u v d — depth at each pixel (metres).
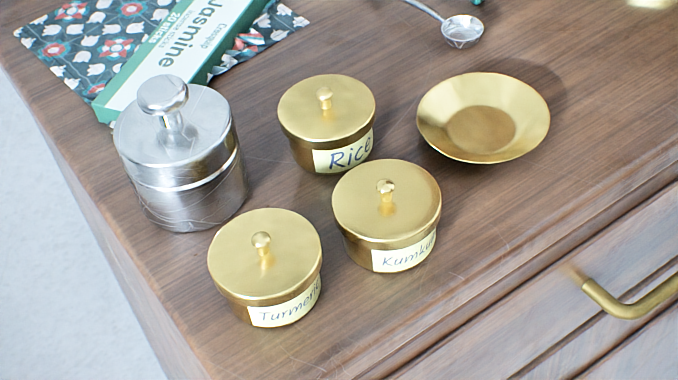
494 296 0.444
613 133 0.461
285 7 0.568
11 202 0.781
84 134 0.500
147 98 0.397
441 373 0.455
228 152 0.418
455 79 0.487
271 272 0.377
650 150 0.451
